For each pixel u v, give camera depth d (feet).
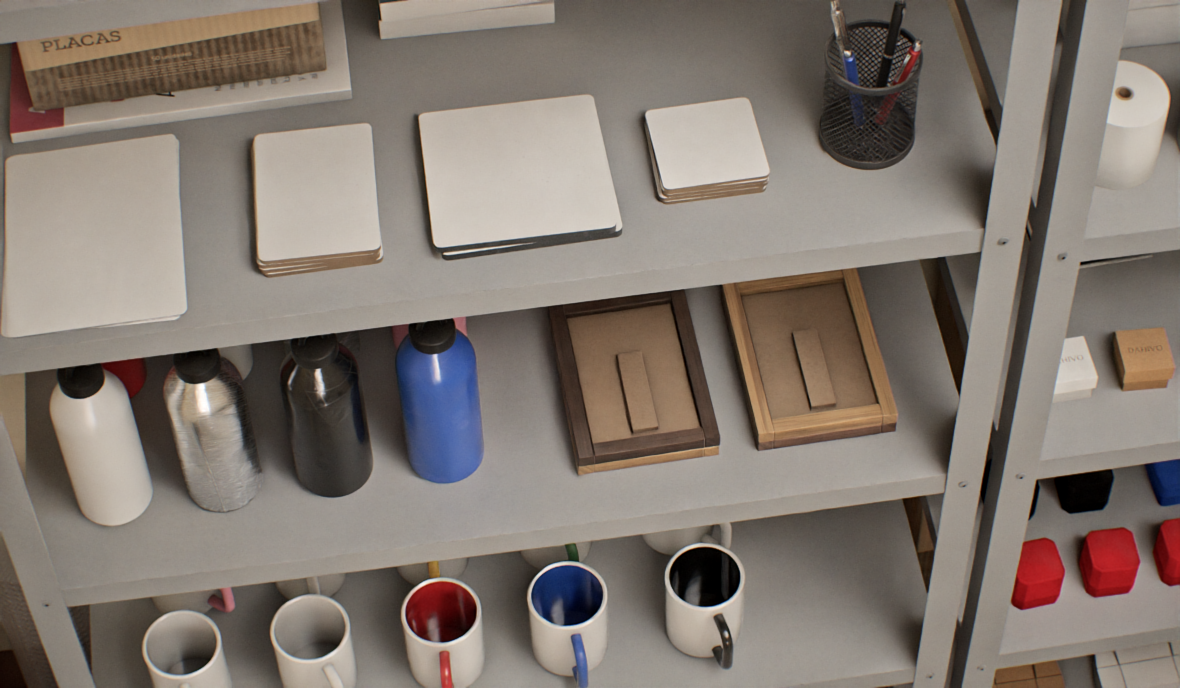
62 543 7.648
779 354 7.957
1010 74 6.373
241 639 8.770
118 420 7.337
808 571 8.908
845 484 7.739
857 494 7.767
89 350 6.698
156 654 8.532
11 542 7.304
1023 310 7.272
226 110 7.147
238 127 7.132
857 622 8.774
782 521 9.041
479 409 7.621
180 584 7.613
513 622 8.800
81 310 6.717
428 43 7.322
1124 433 7.836
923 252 6.897
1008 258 6.955
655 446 7.728
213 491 7.610
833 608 8.811
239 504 7.689
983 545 8.183
